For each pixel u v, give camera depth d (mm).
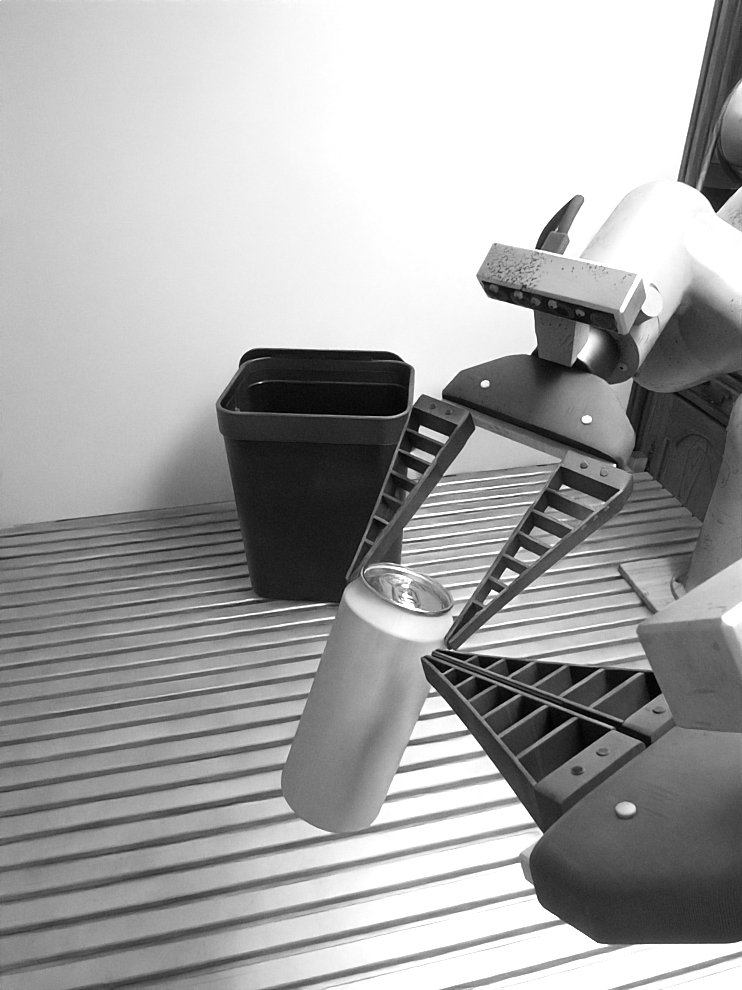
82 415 1011
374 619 342
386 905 584
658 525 1079
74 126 808
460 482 1198
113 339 959
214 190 881
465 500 1146
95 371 979
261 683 809
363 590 354
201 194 880
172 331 971
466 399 421
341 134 876
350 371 903
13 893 591
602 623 886
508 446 1209
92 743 729
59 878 603
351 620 351
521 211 981
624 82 911
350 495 815
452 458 423
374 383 908
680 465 2012
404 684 350
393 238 965
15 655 840
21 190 833
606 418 380
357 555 392
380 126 880
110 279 914
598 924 167
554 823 189
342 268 973
